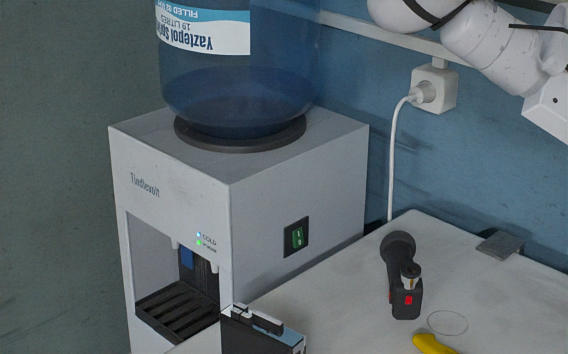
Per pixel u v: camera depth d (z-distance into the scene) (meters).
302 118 1.391
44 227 1.445
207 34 1.180
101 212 1.538
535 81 0.854
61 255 1.494
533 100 0.867
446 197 1.472
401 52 1.441
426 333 1.045
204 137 1.300
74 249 1.514
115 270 1.610
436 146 1.452
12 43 1.288
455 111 1.400
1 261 1.394
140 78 1.515
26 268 1.440
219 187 1.187
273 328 0.946
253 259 1.274
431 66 1.386
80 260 1.533
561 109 0.863
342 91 1.569
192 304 1.490
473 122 1.381
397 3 0.795
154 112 1.422
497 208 1.401
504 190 1.379
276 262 1.323
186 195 1.254
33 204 1.412
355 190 1.438
